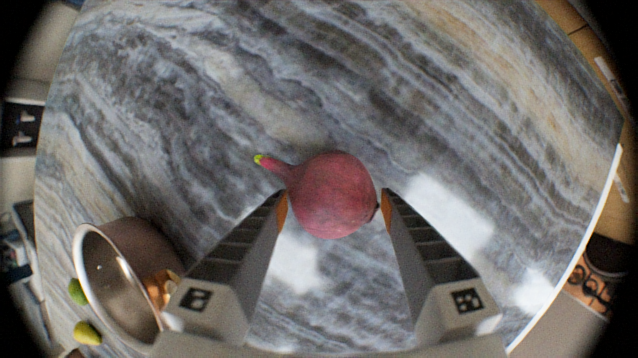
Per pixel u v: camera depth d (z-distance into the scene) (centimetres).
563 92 18.3
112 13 23.4
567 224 20.6
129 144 25.5
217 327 6.8
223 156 24.2
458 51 20.2
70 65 25.7
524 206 21.4
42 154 29.7
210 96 23.6
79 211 29.0
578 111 18.2
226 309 7.7
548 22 16.8
